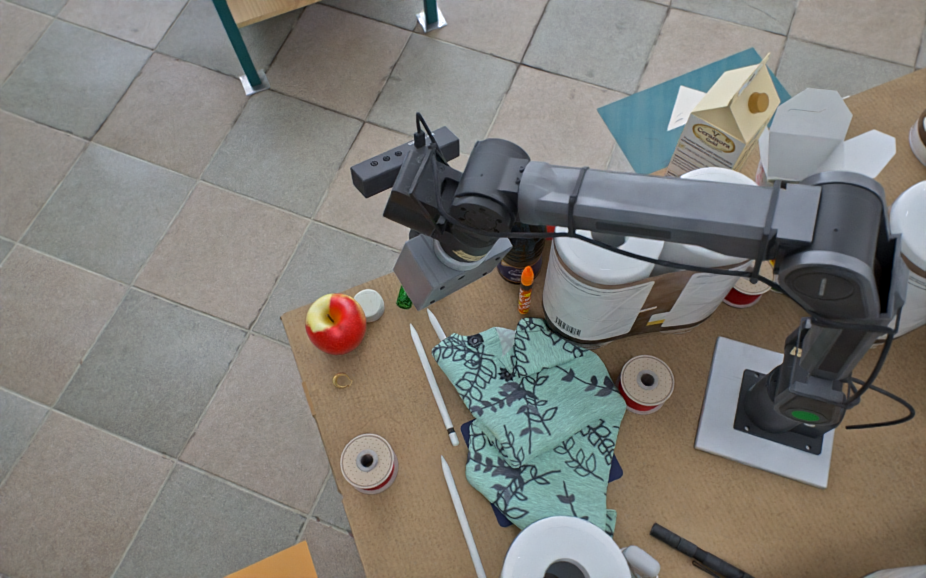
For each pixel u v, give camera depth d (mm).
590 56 2098
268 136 2029
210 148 2020
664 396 890
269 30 2179
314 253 1879
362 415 941
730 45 2091
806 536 865
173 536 1614
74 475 1676
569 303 848
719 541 866
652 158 1953
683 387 940
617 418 916
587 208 606
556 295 863
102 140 2042
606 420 916
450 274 774
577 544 657
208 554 1596
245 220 1926
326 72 2111
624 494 890
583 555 653
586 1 2178
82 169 2006
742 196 572
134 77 2126
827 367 712
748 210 565
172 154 2016
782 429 879
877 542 860
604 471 889
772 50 2078
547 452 902
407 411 940
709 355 956
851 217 544
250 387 1742
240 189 1964
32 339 1813
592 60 2092
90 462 1687
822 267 535
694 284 811
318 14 2197
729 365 939
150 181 1984
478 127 2017
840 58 2057
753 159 1071
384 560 870
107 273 1878
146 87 2110
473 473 884
